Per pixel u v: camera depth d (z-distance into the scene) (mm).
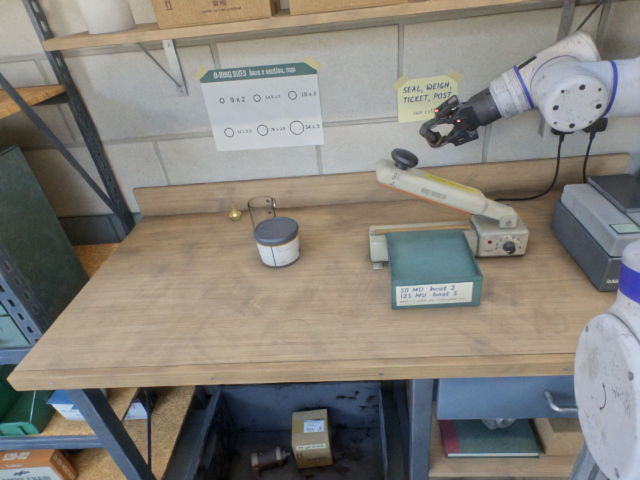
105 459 1429
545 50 854
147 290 934
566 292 800
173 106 1080
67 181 1215
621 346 363
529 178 1118
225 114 1083
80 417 1153
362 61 1000
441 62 994
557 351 686
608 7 922
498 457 982
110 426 931
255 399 1482
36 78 1057
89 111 1097
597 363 409
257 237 918
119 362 760
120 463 1001
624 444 354
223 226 1145
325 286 884
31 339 902
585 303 771
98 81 1054
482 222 907
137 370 740
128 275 991
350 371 705
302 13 775
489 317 764
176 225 1175
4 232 866
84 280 1098
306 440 1383
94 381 748
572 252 876
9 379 755
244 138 1117
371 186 1151
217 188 1175
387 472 1162
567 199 884
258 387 1445
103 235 1317
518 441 989
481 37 961
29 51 1022
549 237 954
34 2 929
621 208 787
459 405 778
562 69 750
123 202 1217
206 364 738
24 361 786
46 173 1204
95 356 779
